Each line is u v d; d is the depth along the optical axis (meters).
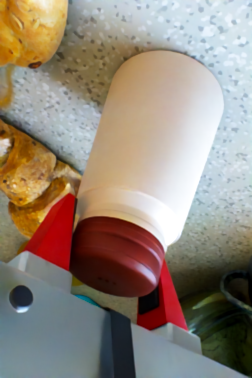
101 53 0.205
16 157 0.252
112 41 0.198
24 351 0.091
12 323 0.093
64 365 0.097
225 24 0.176
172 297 0.173
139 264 0.143
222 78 0.197
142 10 0.181
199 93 0.185
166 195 0.156
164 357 0.124
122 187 0.153
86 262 0.147
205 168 0.252
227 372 0.143
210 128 0.188
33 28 0.172
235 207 0.274
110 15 0.187
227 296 0.316
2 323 0.091
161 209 0.155
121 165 0.158
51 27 0.175
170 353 0.127
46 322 0.099
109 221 0.148
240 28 0.175
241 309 0.308
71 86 0.229
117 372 0.103
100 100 0.231
